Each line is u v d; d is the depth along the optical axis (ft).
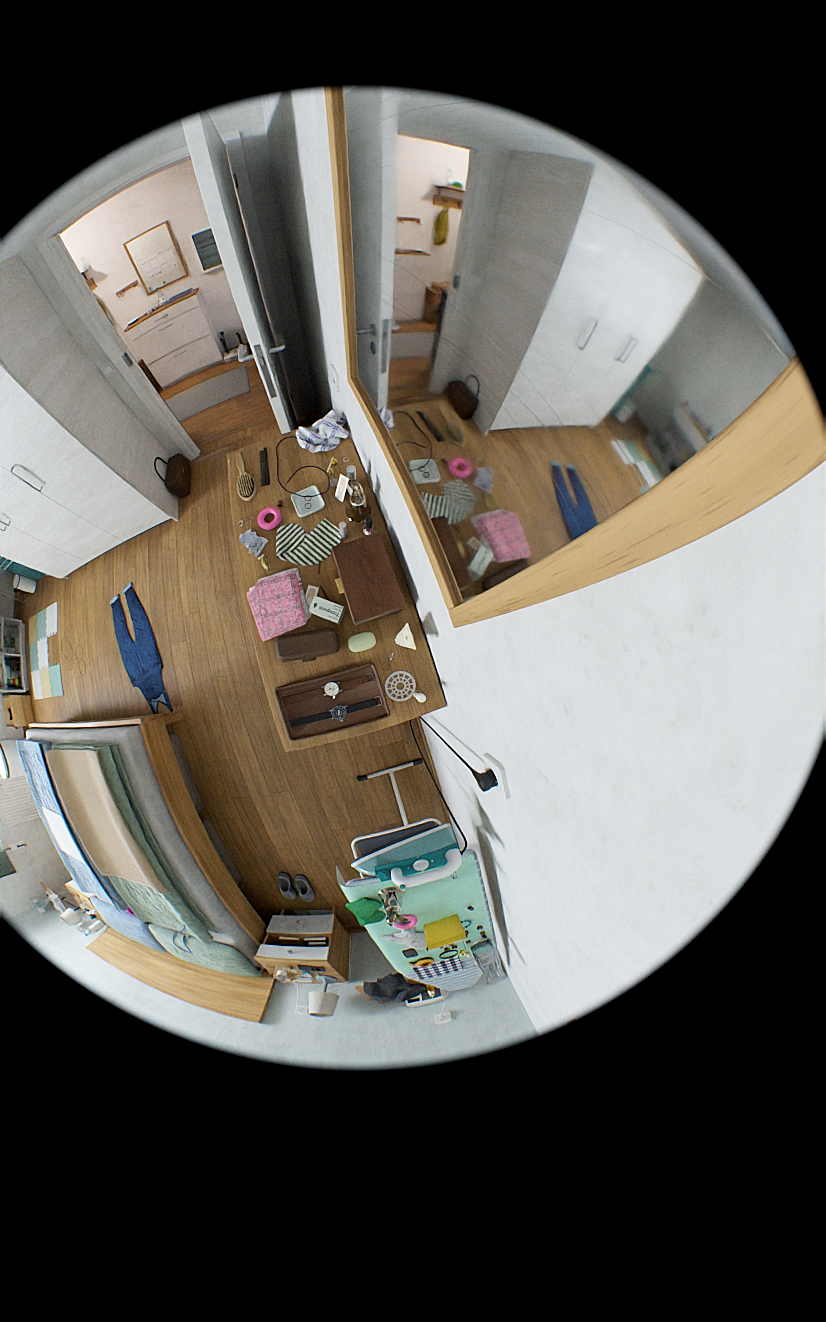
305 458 2.800
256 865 3.550
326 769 4.242
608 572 0.365
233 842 3.716
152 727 3.457
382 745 4.347
